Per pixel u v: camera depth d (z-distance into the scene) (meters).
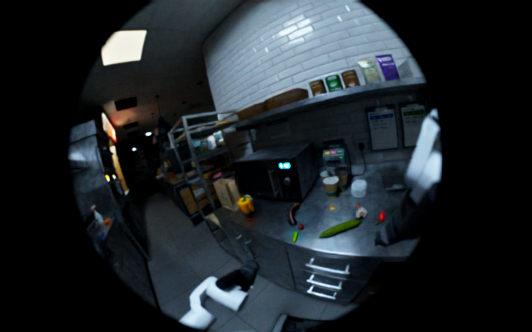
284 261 0.534
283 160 0.698
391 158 0.581
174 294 0.671
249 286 0.264
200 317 0.111
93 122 0.811
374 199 0.470
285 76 0.918
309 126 0.941
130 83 1.390
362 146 0.693
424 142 0.069
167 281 0.838
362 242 0.301
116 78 1.037
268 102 0.826
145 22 0.549
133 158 4.351
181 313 0.451
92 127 0.805
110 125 1.974
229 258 1.276
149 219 2.542
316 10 0.507
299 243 0.436
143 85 1.694
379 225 0.320
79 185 0.601
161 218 2.560
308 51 0.726
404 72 0.295
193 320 0.098
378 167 0.652
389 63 0.337
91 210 0.681
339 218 0.481
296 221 0.565
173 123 5.521
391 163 0.576
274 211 0.718
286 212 0.634
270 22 0.770
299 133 1.013
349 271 0.292
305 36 0.678
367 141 0.685
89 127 0.765
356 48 0.503
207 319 0.112
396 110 0.479
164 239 1.729
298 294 0.638
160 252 1.373
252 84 1.137
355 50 0.513
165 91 2.378
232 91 1.322
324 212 0.565
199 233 1.880
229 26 1.030
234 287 0.225
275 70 0.949
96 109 1.197
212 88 1.521
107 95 1.194
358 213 0.414
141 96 2.007
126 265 0.538
